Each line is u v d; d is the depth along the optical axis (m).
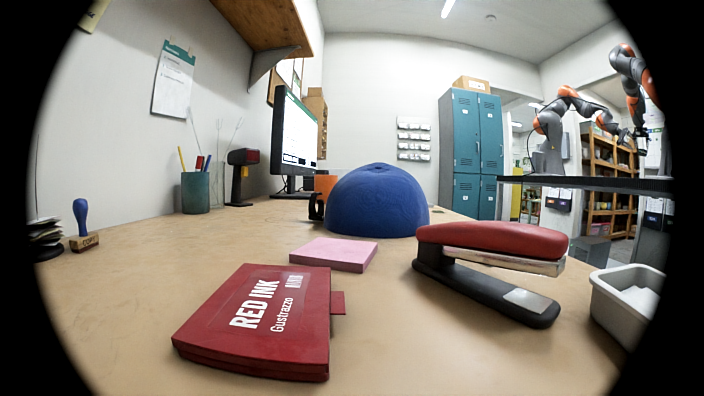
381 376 0.083
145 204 0.380
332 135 2.560
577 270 0.159
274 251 0.260
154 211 0.410
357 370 0.087
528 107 4.106
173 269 0.172
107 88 0.225
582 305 0.100
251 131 0.923
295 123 0.883
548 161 1.109
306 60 1.733
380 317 0.134
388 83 2.482
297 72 1.451
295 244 0.294
